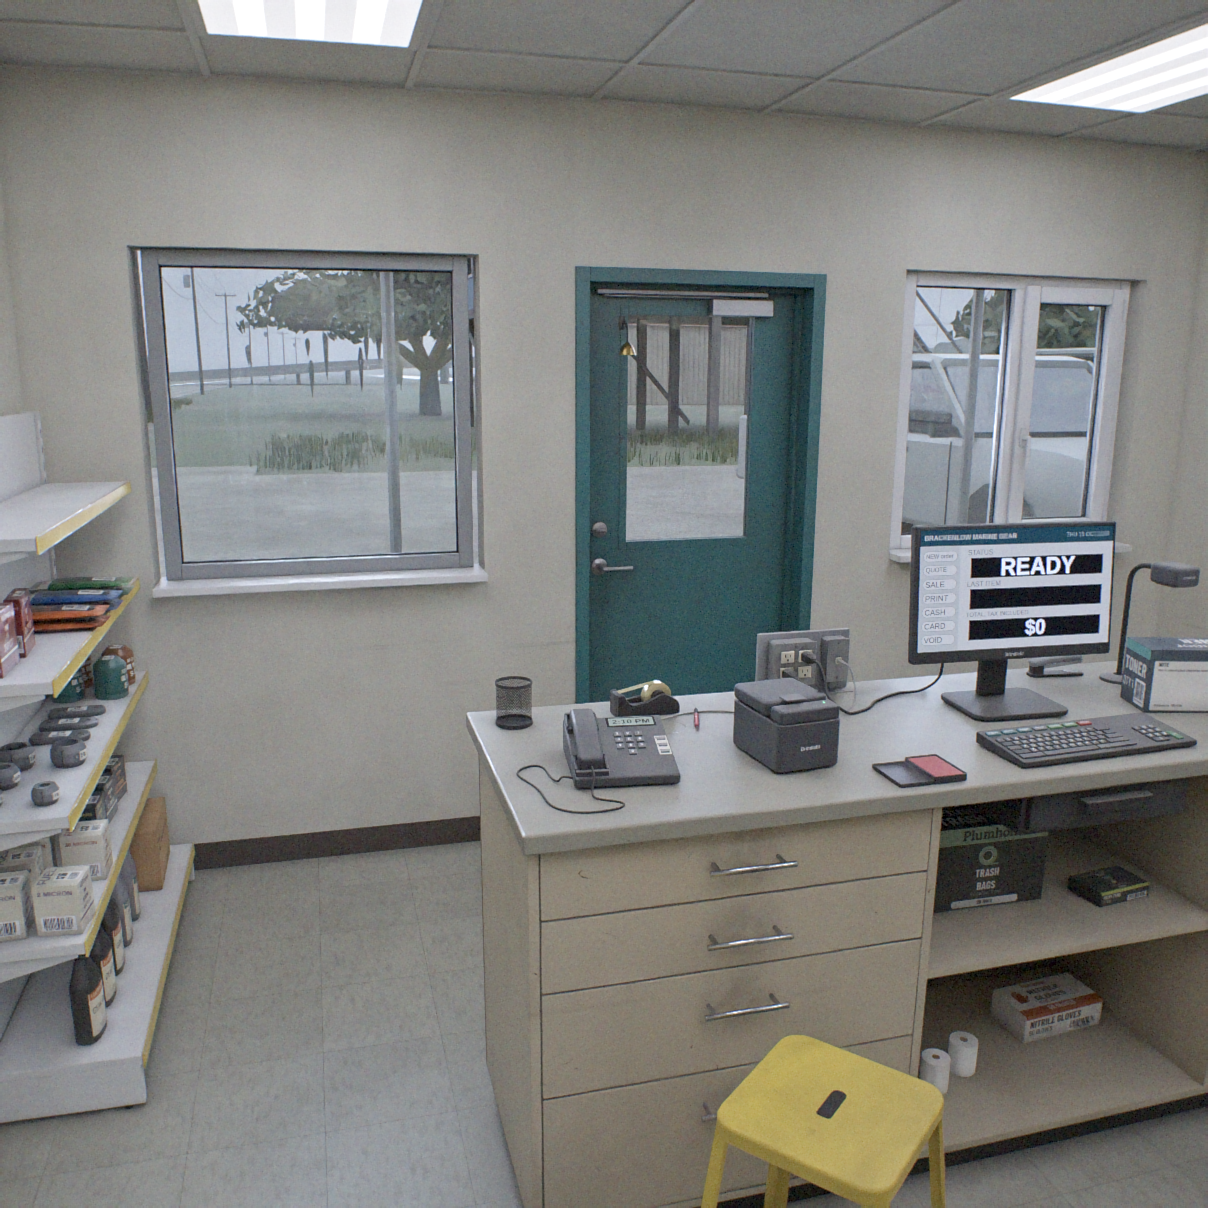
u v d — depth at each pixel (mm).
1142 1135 2388
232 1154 2328
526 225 3500
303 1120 2441
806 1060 1657
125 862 3026
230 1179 2254
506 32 2777
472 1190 2234
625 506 3922
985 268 3968
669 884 1884
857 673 4204
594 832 1779
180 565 3502
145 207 3193
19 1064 2406
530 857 1803
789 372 3979
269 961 3111
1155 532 4439
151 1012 2618
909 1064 2130
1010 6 2531
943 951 2181
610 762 1984
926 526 2291
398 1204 2192
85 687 3215
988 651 2362
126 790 3213
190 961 3105
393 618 3671
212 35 2743
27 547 2149
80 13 2590
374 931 3287
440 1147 2360
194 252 3306
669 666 4113
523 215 3490
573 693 3907
